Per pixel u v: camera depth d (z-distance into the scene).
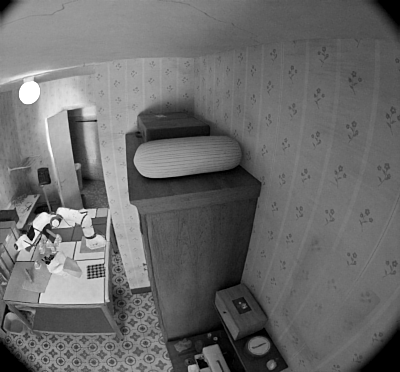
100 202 4.454
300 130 0.685
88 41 0.640
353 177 0.495
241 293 1.090
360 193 0.475
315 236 0.657
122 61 1.470
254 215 1.042
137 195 0.847
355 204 0.493
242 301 1.040
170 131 1.173
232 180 0.978
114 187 1.867
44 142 3.202
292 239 0.780
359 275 0.464
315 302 0.637
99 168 5.262
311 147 0.646
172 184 0.936
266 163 0.912
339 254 0.549
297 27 0.445
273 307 0.910
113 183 1.850
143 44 0.874
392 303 0.331
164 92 1.670
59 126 2.891
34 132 3.070
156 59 1.540
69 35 0.493
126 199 1.946
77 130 4.916
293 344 0.732
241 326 0.897
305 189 0.696
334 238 0.572
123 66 1.489
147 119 1.403
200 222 0.961
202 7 0.384
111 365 1.553
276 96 0.777
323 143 0.593
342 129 0.512
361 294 0.445
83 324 1.768
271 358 0.798
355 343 0.417
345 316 0.488
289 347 0.757
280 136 0.797
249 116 0.992
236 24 0.517
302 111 0.659
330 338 0.530
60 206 3.743
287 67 0.680
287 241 0.811
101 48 0.843
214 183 0.950
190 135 1.219
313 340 0.614
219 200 0.927
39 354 1.407
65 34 0.470
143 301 2.405
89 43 0.679
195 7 0.385
